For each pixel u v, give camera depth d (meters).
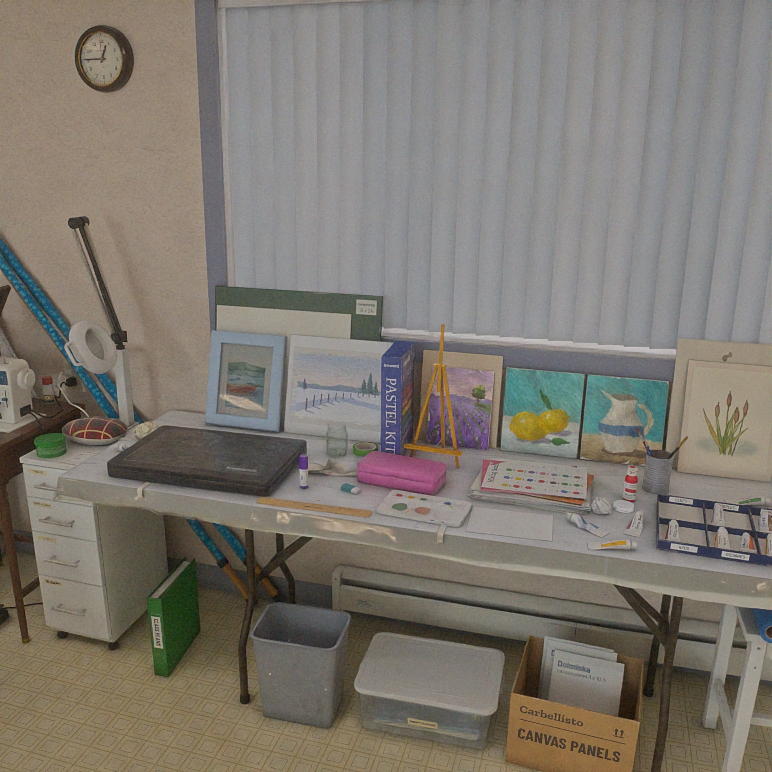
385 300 2.505
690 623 2.436
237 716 2.303
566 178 2.253
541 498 2.032
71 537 2.465
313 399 2.516
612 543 1.813
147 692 2.398
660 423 2.272
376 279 2.515
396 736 2.232
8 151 2.703
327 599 2.849
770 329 2.215
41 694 2.374
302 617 2.358
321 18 2.318
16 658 2.541
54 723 2.253
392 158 2.379
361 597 2.710
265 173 2.518
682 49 2.065
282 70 2.404
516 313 2.419
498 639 2.684
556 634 2.535
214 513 2.047
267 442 2.334
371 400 2.463
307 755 2.155
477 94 2.268
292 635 2.381
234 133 2.496
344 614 2.320
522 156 2.279
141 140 2.546
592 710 2.201
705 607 2.449
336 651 2.182
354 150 2.416
